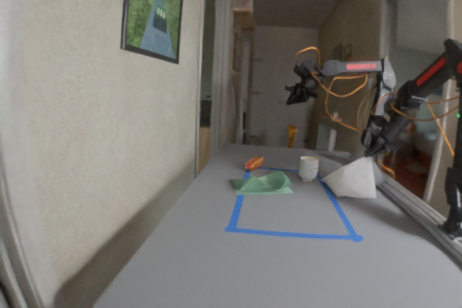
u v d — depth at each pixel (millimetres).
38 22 336
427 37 3776
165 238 489
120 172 662
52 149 411
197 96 1319
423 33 3615
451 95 948
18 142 321
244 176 902
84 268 504
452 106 942
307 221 590
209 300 336
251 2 2417
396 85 5101
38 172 379
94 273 541
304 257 448
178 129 1103
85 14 449
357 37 2334
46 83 380
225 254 452
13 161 313
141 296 328
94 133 538
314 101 4814
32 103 354
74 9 414
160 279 370
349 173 780
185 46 1081
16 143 317
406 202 641
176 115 1063
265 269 413
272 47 4764
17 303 354
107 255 602
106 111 577
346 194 725
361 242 494
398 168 4138
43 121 384
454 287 324
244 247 478
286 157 1206
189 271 397
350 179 764
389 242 487
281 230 547
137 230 773
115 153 632
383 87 912
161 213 971
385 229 544
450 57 445
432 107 5046
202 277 385
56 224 424
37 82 359
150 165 851
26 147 337
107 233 604
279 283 378
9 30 274
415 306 301
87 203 523
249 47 3892
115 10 549
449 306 286
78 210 492
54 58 390
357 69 912
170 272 390
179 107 1090
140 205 790
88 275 517
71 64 437
